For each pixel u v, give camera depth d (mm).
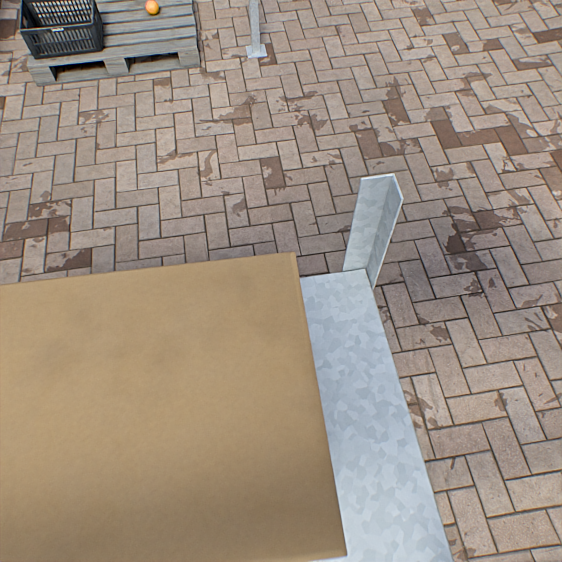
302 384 416
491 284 2150
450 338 2027
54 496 375
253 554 353
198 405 409
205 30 3129
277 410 406
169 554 354
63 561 353
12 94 2848
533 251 2233
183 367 426
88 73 2904
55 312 456
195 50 2836
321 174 2494
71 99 2818
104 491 377
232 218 2361
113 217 2375
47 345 439
